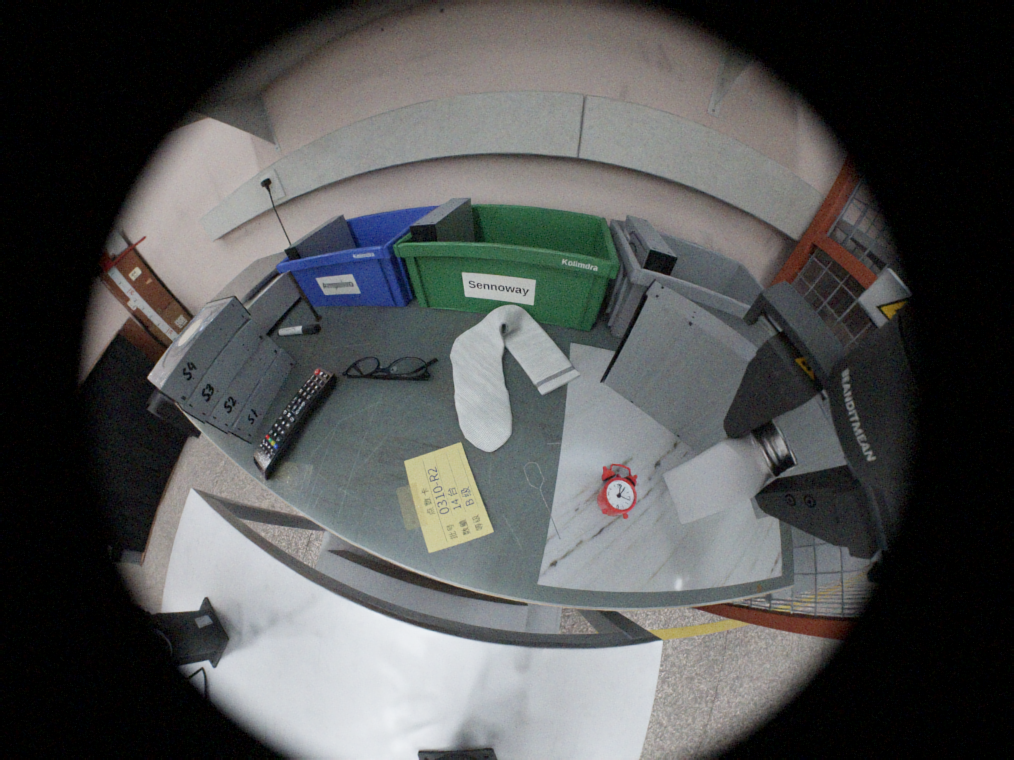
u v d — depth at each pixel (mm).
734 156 185
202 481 844
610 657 153
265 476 221
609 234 304
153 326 809
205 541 186
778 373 67
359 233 465
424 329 373
